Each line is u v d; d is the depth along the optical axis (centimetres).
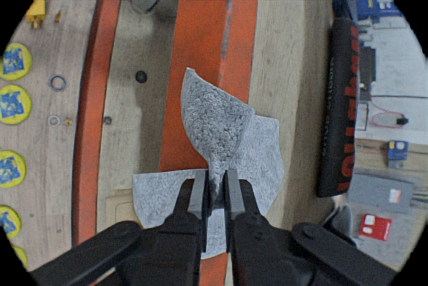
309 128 26.2
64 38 28.2
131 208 42.4
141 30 39.7
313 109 26.8
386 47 300.1
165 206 12.1
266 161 15.5
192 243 5.7
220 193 9.8
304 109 24.0
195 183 9.2
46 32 26.1
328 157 29.4
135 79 40.2
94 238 5.8
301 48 21.7
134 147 41.7
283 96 19.2
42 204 28.4
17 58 23.3
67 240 31.4
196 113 9.6
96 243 5.6
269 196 14.0
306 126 25.2
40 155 27.8
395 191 276.0
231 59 12.7
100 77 35.1
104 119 36.3
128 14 37.2
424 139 260.0
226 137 9.4
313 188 31.3
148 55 41.6
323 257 5.1
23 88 25.1
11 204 24.8
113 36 35.7
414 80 270.6
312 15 23.9
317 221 37.0
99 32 33.7
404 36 276.3
